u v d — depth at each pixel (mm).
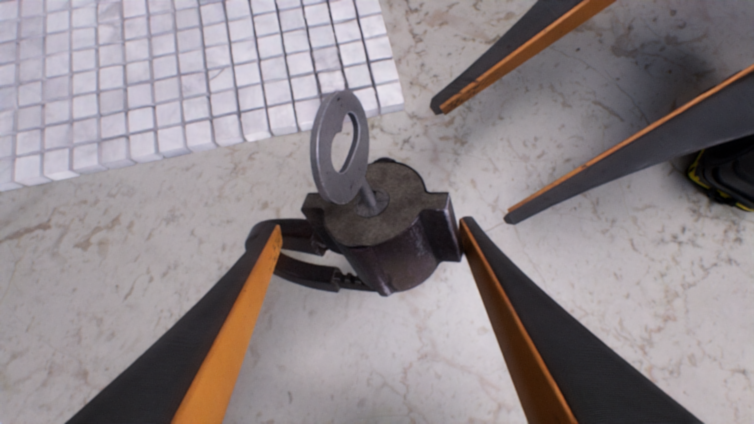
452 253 122
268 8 260
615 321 211
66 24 262
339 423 202
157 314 220
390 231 107
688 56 252
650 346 207
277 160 242
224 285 100
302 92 243
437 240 118
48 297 224
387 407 204
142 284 224
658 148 99
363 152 107
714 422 197
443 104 121
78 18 263
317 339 214
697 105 96
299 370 210
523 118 244
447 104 121
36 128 244
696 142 96
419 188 113
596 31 259
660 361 205
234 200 236
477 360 208
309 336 214
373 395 205
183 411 66
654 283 216
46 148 238
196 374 74
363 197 112
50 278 227
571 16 108
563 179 108
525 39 111
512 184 233
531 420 76
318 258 225
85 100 246
